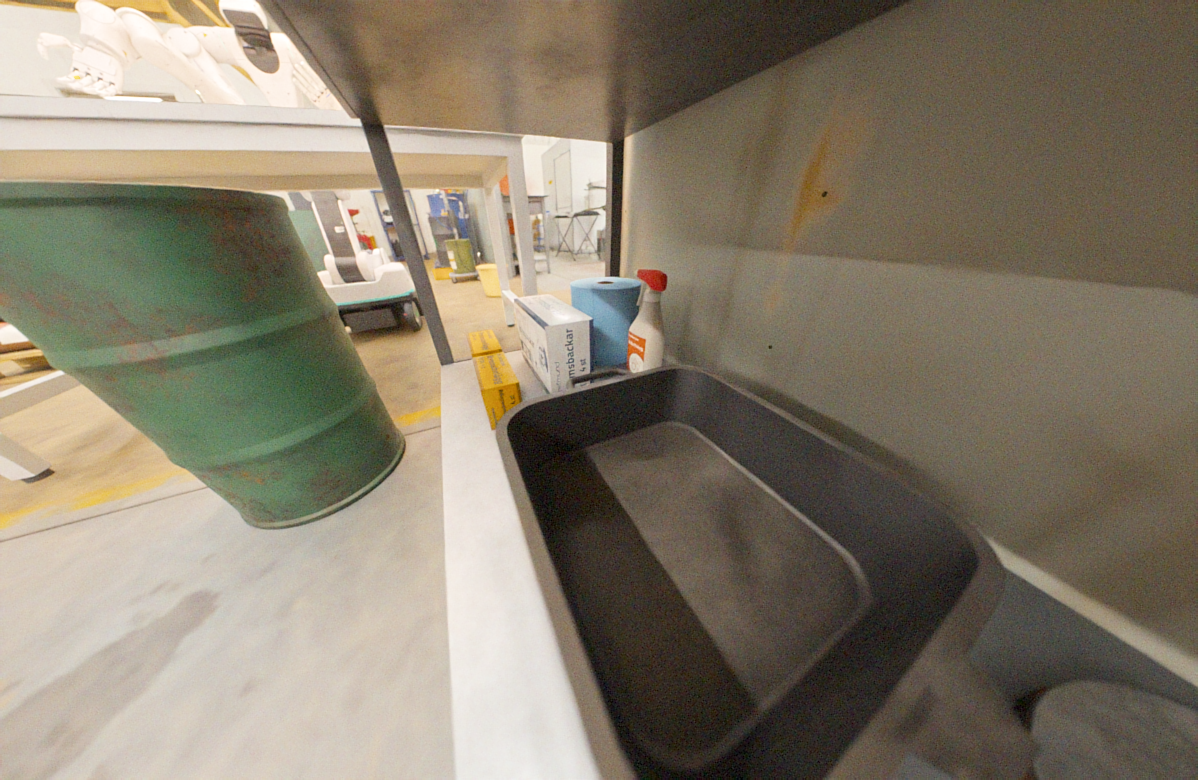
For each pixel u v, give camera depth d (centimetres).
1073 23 19.6
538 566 20.6
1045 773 15.9
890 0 23.2
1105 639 23.0
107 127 47.4
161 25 237.8
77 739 30.4
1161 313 19.7
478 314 198.9
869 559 28.4
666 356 83.3
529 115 49.8
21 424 92.4
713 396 46.2
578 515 36.7
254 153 58.6
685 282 68.3
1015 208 24.6
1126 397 21.8
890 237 33.3
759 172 45.4
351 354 59.2
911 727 12.8
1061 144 21.6
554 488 40.7
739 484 40.3
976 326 28.8
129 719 32.1
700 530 34.4
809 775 12.5
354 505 61.0
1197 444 19.5
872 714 13.5
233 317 38.7
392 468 69.4
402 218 58.8
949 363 31.5
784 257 45.8
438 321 73.1
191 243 33.6
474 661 24.2
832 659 21.8
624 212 82.7
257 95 352.1
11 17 204.8
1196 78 16.4
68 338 31.0
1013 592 26.8
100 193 27.3
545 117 51.0
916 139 29.0
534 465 42.4
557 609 18.1
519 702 21.9
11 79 218.1
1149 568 22.4
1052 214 22.9
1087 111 20.1
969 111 25.3
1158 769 15.6
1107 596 24.7
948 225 28.7
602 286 67.7
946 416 32.8
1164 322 19.6
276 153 59.9
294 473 51.3
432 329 73.4
